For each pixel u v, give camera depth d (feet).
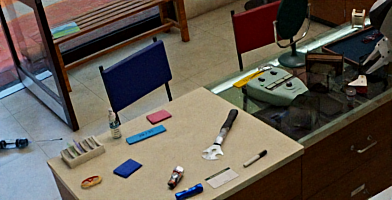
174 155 5.747
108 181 5.581
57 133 12.203
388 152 6.618
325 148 5.823
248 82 6.287
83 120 12.452
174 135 6.034
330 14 13.850
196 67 13.587
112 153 5.954
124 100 8.470
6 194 10.746
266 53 13.636
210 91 6.796
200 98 6.559
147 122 6.326
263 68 6.881
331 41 7.473
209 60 13.780
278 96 6.030
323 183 6.120
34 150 11.818
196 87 12.803
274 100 6.093
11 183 11.008
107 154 5.955
